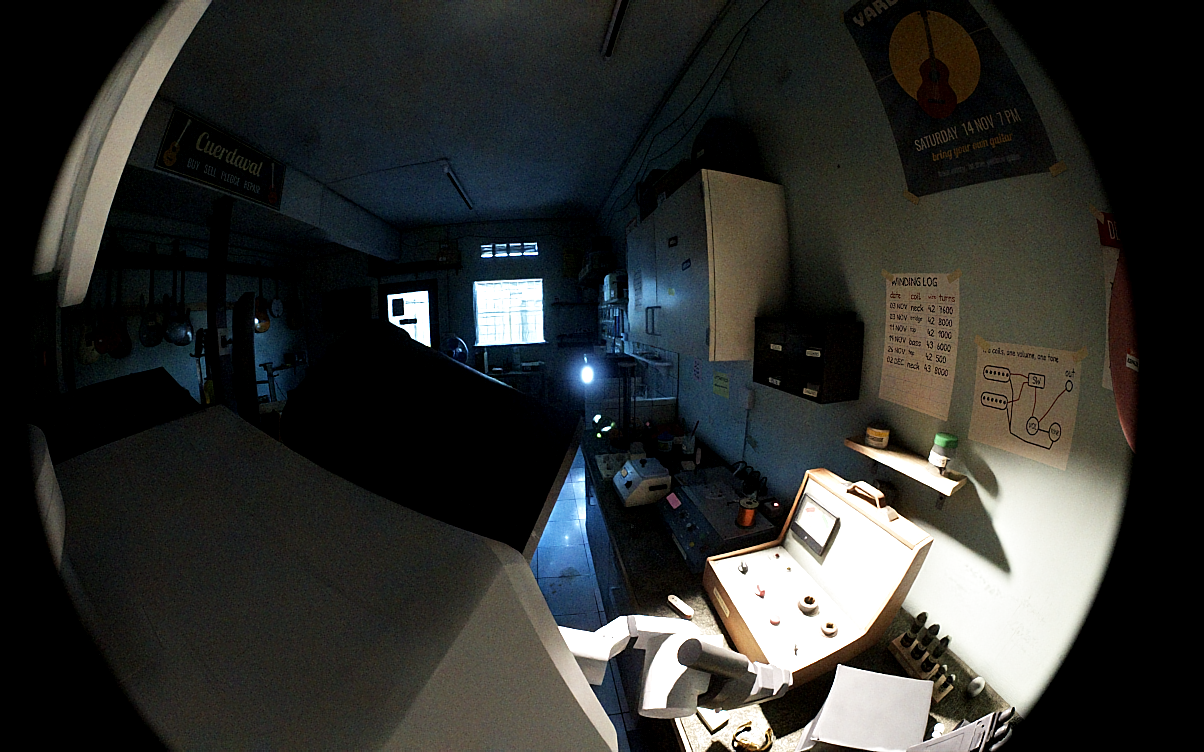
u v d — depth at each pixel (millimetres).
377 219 3500
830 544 536
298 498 60
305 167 1844
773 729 289
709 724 331
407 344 182
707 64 1110
